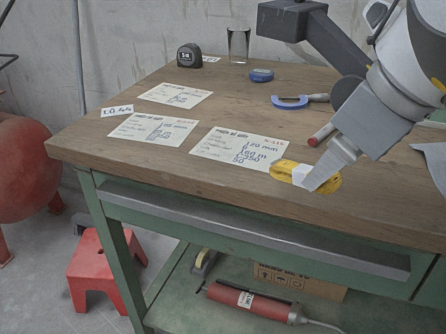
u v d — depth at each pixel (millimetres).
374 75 276
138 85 831
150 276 1351
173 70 920
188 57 910
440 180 495
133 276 892
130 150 577
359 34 875
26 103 1564
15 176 1150
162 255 1444
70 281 1114
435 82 146
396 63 245
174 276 1131
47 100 1493
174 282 1110
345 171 519
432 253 458
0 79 1542
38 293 1267
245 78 859
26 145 1186
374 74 276
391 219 429
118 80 1273
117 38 1167
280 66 939
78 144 597
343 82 306
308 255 502
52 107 1506
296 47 961
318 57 954
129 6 1078
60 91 1427
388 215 435
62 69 1349
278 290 1080
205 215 554
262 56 1015
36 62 1383
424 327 942
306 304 1033
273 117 674
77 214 1502
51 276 1340
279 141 595
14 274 1340
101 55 1235
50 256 1429
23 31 1311
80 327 1154
